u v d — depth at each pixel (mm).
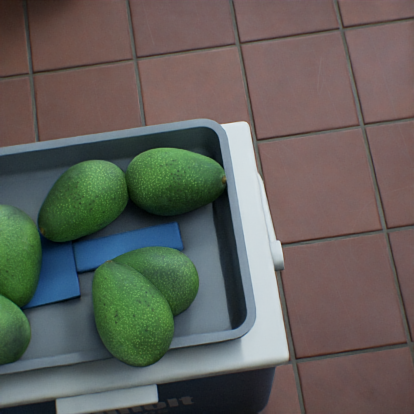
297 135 1457
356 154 1440
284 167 1437
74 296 1024
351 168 1432
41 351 1013
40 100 1488
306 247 1394
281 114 1466
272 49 1504
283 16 1524
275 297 1028
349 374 1330
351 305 1362
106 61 1508
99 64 1509
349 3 1527
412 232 1396
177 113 1473
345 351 1342
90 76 1499
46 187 1076
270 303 1025
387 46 1499
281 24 1519
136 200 1022
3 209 999
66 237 1011
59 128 1471
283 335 1015
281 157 1442
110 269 931
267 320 1019
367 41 1503
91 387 1003
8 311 965
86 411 1007
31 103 1489
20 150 1046
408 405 1313
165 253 982
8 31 1531
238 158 1083
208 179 1009
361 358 1337
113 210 1015
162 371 1005
